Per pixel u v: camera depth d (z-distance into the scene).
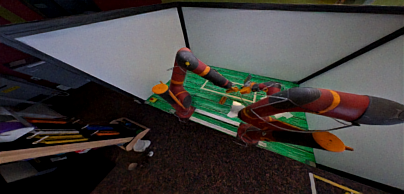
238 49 1.115
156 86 0.430
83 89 2.305
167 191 1.122
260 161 1.305
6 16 1.431
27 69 1.640
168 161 1.318
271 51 0.999
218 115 0.955
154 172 1.240
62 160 0.992
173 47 1.111
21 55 1.795
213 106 1.028
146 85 1.005
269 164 1.282
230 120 0.880
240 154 1.363
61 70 1.964
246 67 1.331
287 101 0.254
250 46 1.029
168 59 1.127
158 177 1.207
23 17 1.292
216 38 1.085
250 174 1.215
